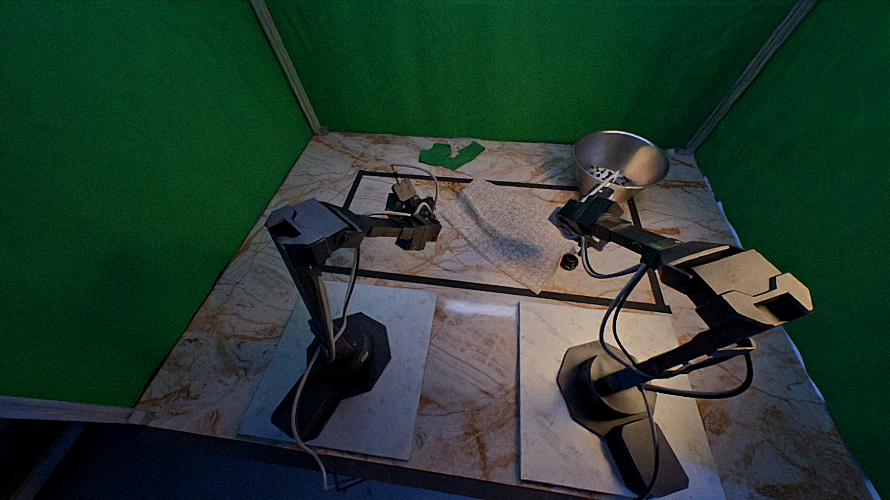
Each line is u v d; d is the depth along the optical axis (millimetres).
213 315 802
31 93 489
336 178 1106
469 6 857
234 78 862
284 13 933
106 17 575
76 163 551
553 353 707
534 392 660
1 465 1023
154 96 666
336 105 1175
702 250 367
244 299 827
